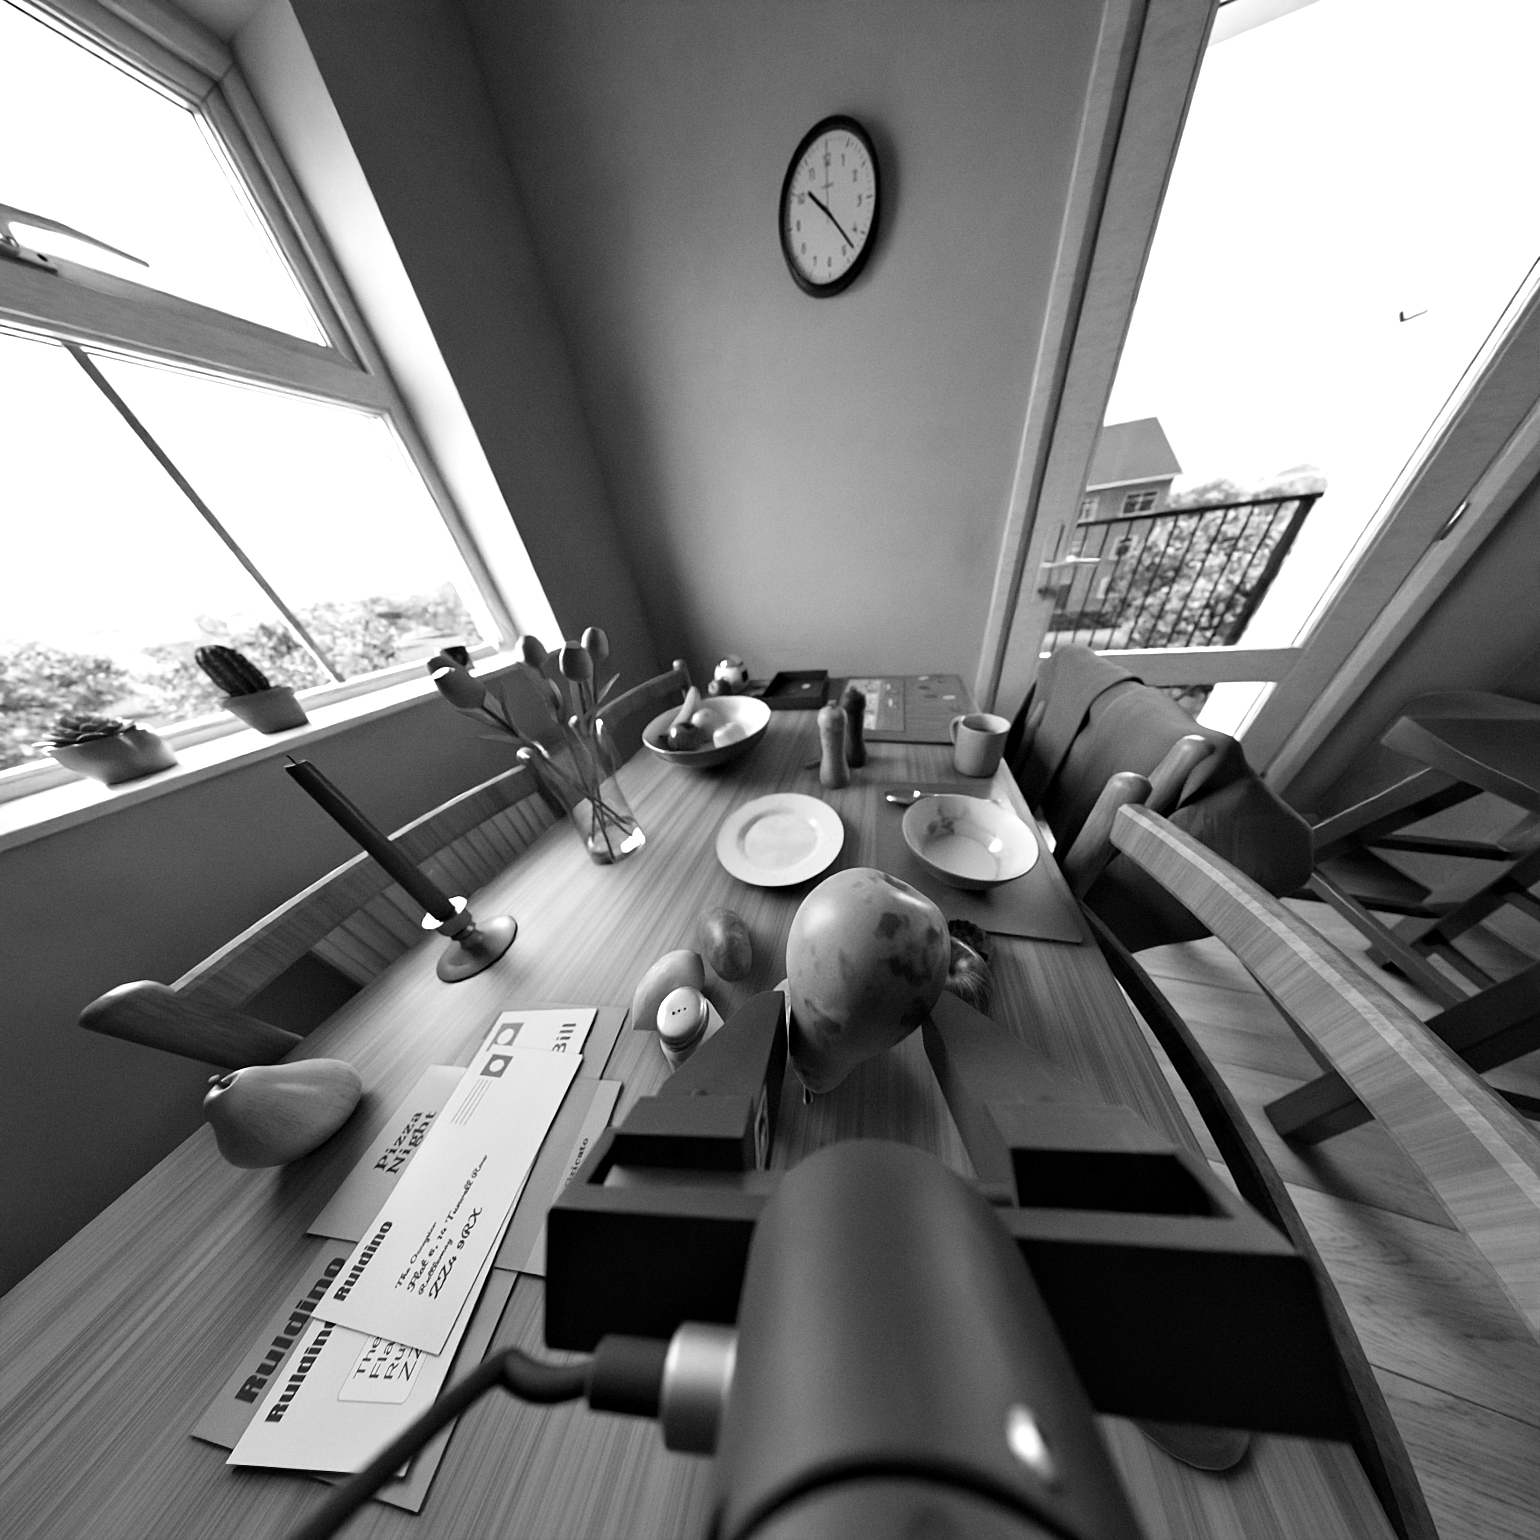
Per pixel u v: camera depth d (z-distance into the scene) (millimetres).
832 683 1168
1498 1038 524
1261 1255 62
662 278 991
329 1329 224
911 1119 277
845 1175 66
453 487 989
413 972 438
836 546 1224
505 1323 221
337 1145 304
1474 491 820
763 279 941
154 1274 255
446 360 835
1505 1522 433
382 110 716
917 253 852
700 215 911
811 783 688
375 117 707
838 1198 62
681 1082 113
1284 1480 163
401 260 753
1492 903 734
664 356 1078
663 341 1061
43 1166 461
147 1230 274
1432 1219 613
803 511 1195
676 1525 169
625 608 1439
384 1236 254
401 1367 210
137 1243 269
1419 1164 199
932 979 130
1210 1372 60
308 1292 239
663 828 622
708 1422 55
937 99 742
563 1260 76
